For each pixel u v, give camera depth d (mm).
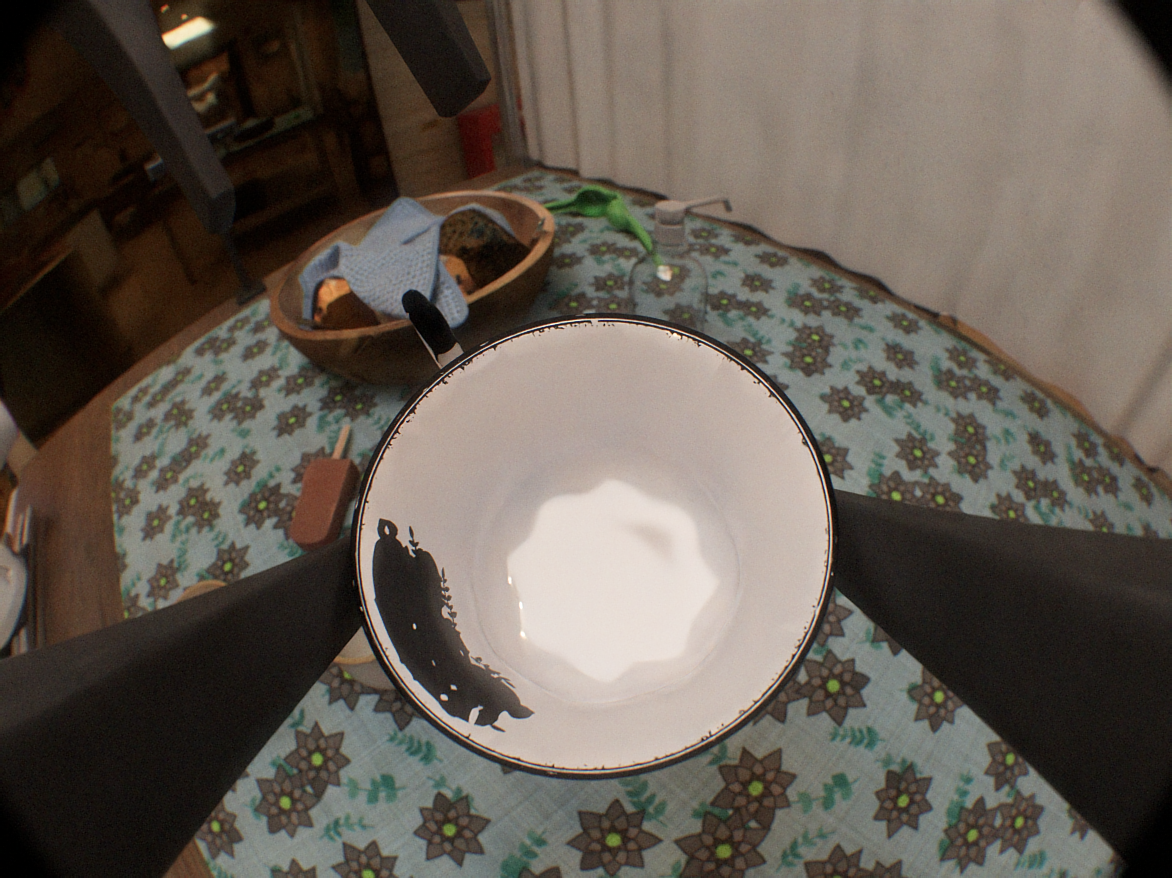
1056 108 288
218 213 52
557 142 965
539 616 129
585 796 267
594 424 124
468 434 111
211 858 209
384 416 510
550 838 248
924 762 244
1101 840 133
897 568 60
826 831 229
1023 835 176
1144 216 256
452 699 77
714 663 87
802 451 87
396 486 98
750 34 528
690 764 276
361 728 299
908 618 57
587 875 230
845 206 611
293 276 562
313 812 252
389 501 96
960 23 307
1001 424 439
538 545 139
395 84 2049
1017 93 319
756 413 96
